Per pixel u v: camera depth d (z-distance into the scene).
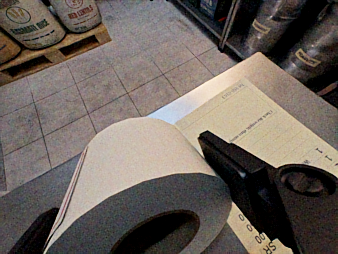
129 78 1.340
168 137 0.067
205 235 0.073
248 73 0.204
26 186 0.162
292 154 0.158
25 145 1.138
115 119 1.180
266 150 0.161
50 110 1.253
